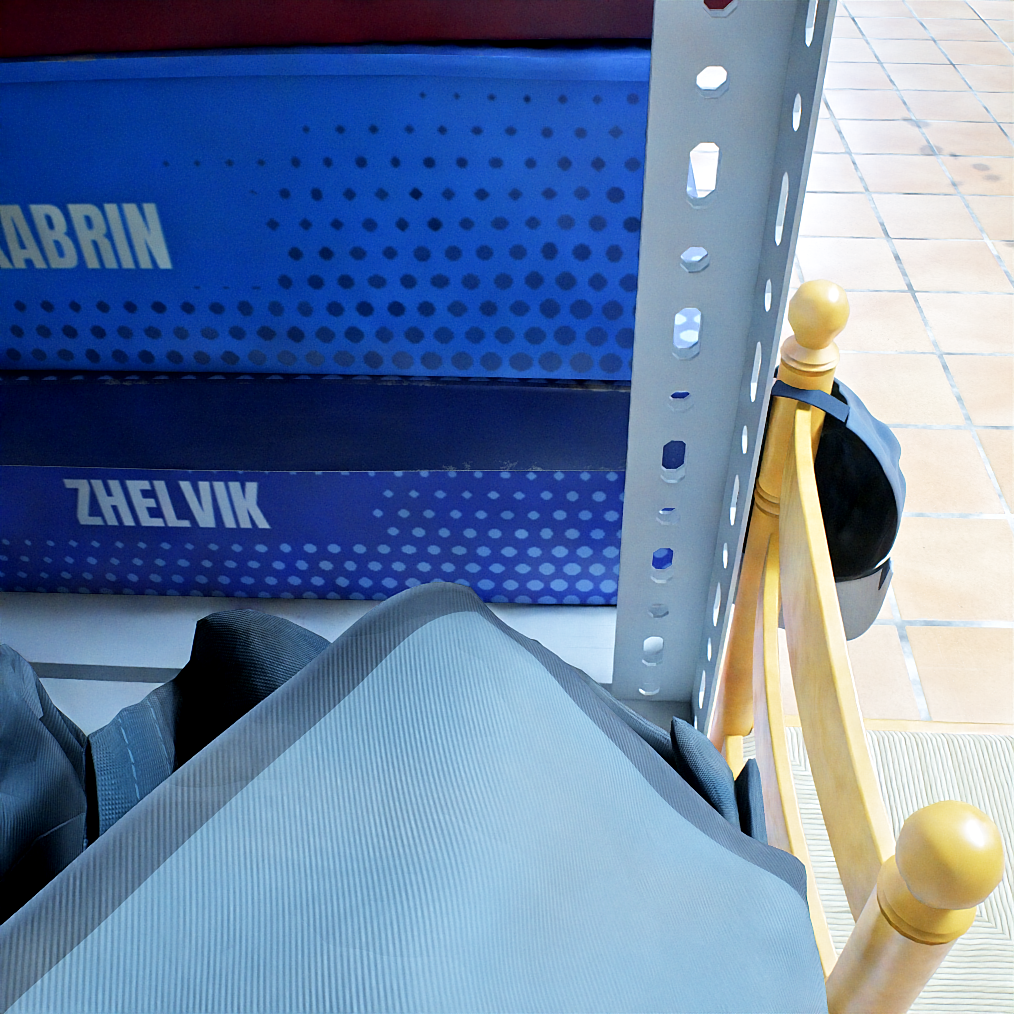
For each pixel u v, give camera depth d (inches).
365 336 14.38
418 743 9.49
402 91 11.91
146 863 8.22
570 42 11.69
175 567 17.92
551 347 14.31
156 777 10.65
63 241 13.64
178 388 15.02
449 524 16.83
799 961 10.53
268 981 7.38
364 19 11.36
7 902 11.31
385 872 8.27
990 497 72.91
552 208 12.92
